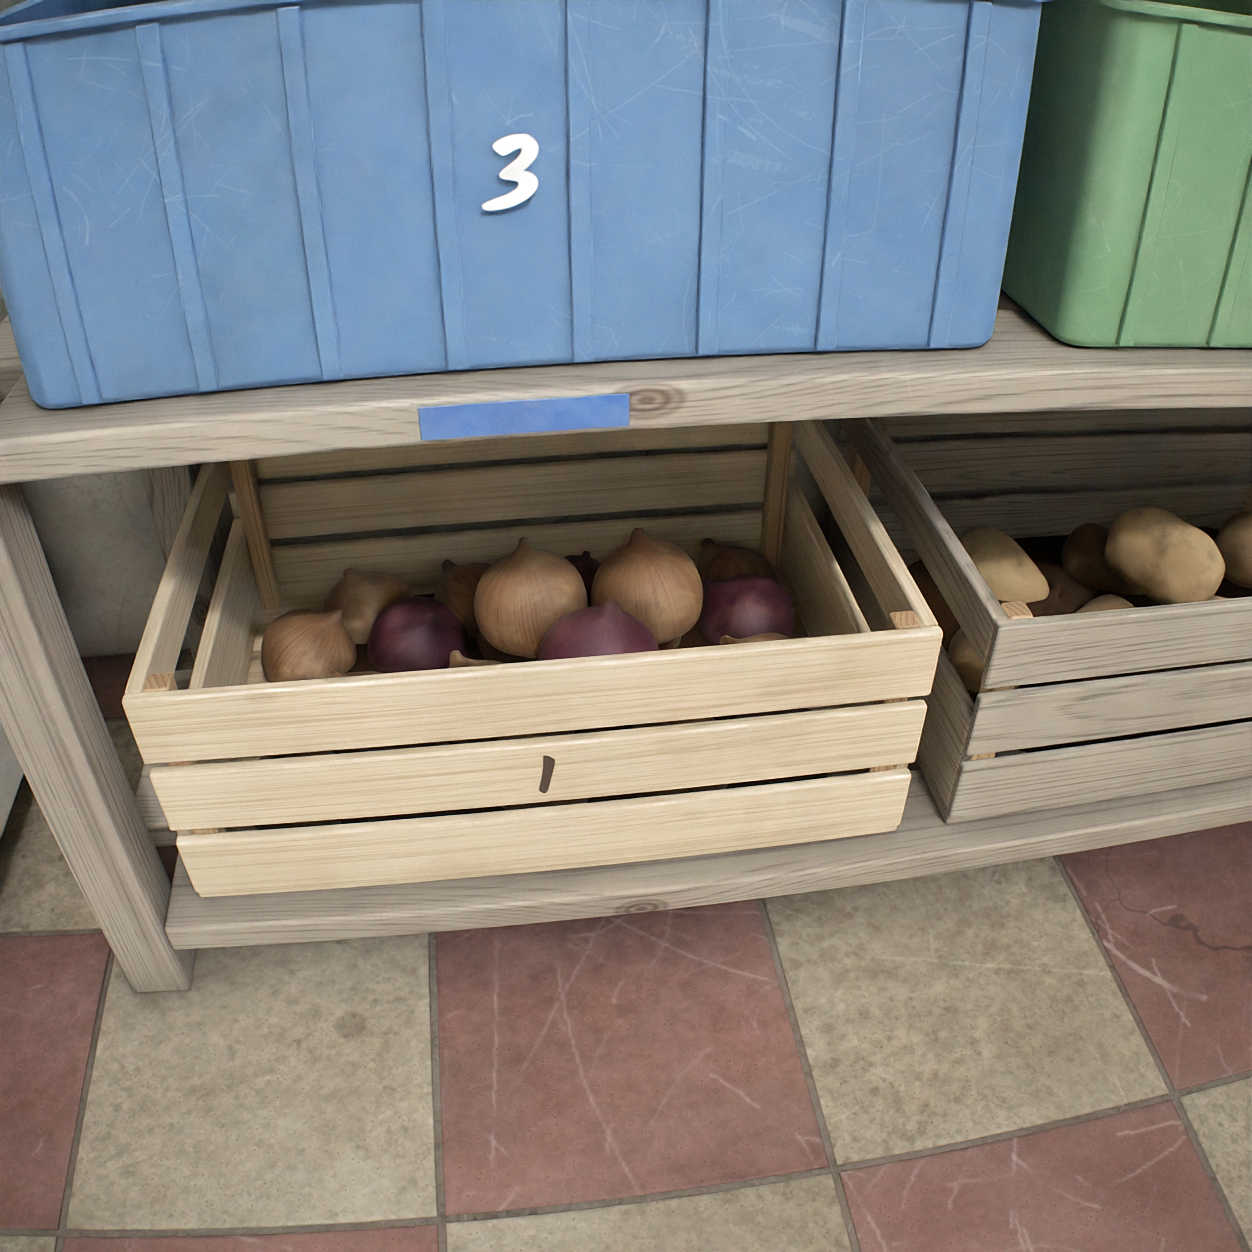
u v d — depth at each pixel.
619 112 0.374
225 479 0.702
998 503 0.845
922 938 0.650
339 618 0.709
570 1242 0.500
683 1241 0.501
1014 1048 0.587
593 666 0.526
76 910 0.649
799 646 0.538
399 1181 0.523
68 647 0.482
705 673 0.538
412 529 0.827
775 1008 0.612
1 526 0.416
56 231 0.362
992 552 0.770
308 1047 0.583
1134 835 0.649
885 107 0.386
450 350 0.417
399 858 0.586
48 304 0.380
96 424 0.399
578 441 0.760
